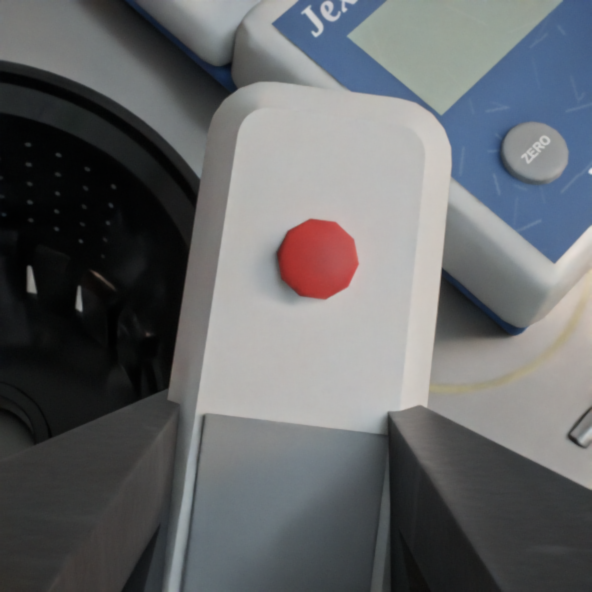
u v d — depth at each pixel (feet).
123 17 1.373
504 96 1.231
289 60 1.228
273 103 0.442
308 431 0.438
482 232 1.188
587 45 1.262
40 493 0.349
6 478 0.359
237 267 0.439
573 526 0.335
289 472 0.438
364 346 0.441
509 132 1.207
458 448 0.400
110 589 0.356
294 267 0.436
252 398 0.439
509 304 1.227
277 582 0.437
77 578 0.316
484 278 1.226
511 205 1.190
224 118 0.446
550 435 1.255
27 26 1.357
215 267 0.440
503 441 1.248
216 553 0.436
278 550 0.437
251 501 0.437
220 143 0.445
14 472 0.364
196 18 1.291
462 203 1.191
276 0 1.247
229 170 0.441
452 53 1.241
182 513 0.438
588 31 1.268
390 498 0.440
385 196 0.442
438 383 1.262
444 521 0.355
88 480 0.362
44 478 0.361
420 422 0.427
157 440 0.407
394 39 1.239
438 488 0.364
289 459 0.438
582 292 1.314
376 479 0.439
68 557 0.309
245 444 0.437
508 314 1.242
